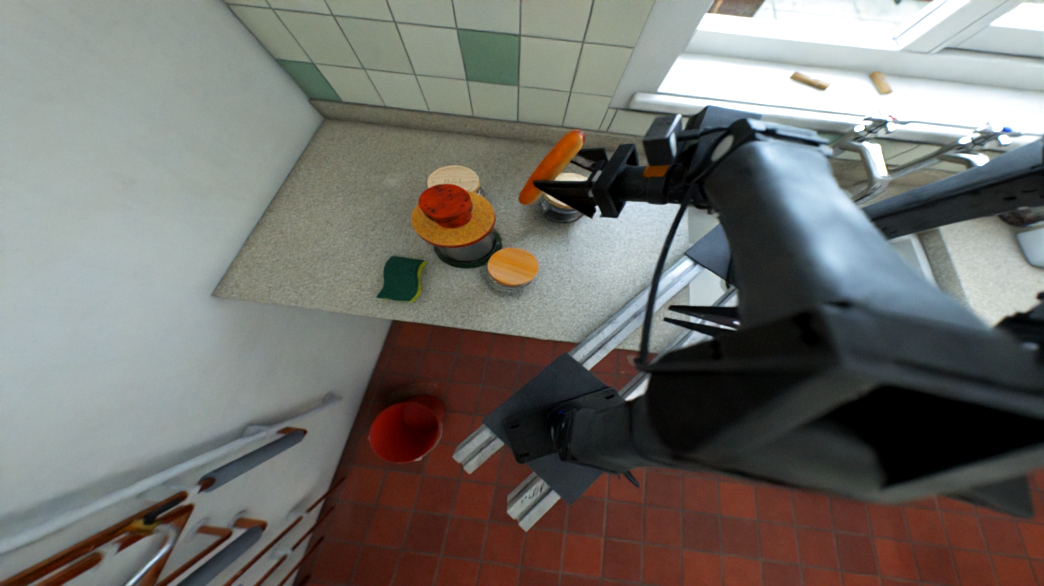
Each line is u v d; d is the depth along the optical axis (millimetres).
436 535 1087
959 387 78
